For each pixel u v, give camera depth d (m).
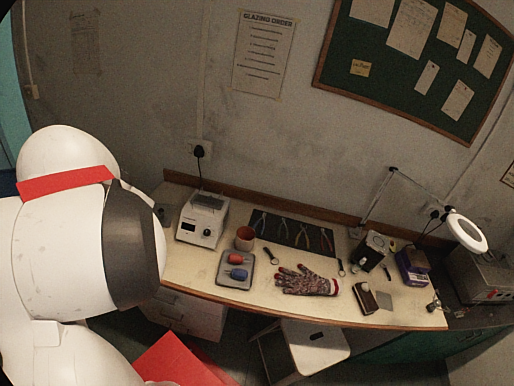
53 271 0.091
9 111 1.195
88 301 0.106
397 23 0.496
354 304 0.689
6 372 0.051
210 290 0.637
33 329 0.079
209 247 0.752
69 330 0.102
